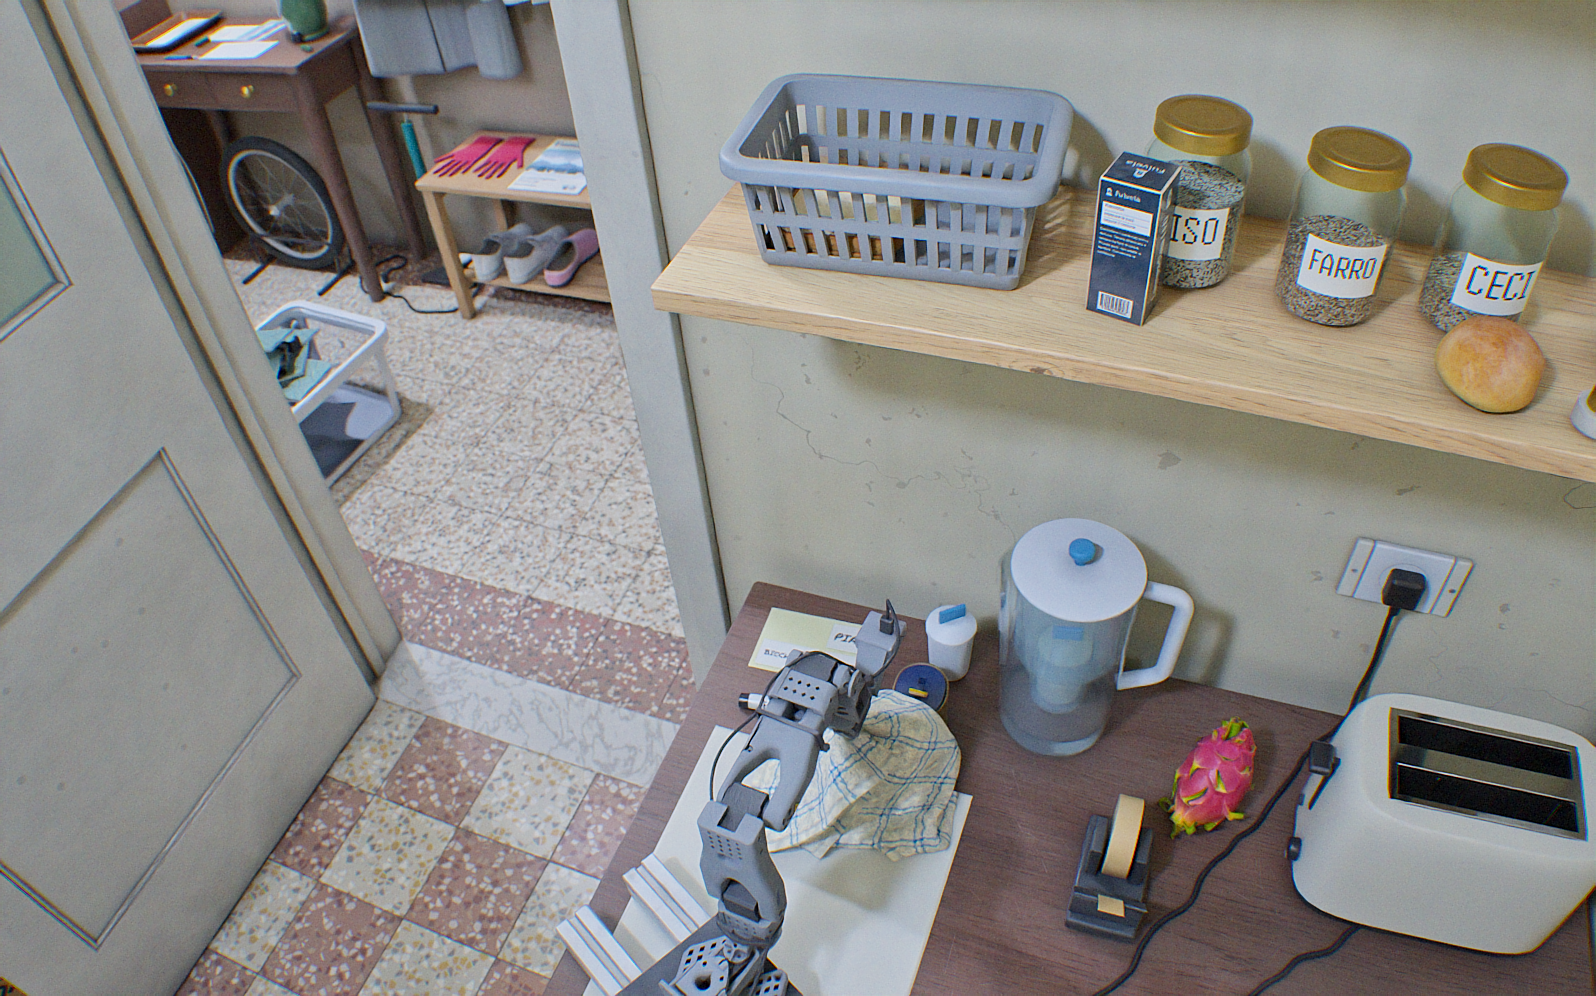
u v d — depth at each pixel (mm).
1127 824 1019
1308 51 774
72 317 1384
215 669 1787
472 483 2694
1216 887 1066
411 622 2386
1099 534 1080
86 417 1439
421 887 1930
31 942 1474
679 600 1554
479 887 1924
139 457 1544
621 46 967
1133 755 1185
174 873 1746
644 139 1042
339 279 3440
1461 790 930
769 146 865
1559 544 979
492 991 1783
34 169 1278
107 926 1626
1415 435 699
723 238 903
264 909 1906
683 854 1141
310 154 3410
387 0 2740
